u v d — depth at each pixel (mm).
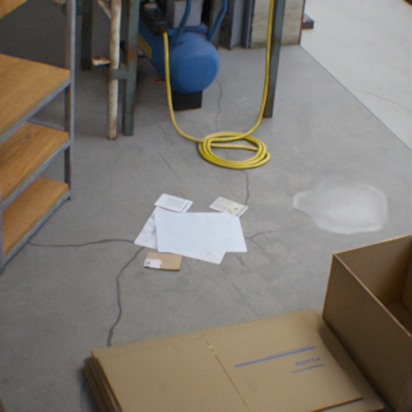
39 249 3037
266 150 3648
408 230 3280
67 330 2735
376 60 4405
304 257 3109
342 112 3950
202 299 2897
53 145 3060
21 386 2533
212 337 2660
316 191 3439
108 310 2822
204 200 3337
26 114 2807
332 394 2507
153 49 3794
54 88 2937
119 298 2871
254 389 2503
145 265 3004
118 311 2822
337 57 4394
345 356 2646
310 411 2451
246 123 3809
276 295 2939
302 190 3437
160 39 3768
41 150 3030
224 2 3533
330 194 3430
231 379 2528
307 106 3968
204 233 3174
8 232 2987
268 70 3750
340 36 4598
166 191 3366
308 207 3350
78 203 3265
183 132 3712
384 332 2537
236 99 3970
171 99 3840
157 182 3409
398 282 2900
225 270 3023
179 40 3694
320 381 2545
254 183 3451
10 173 2907
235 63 4252
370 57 4427
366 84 4186
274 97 3817
